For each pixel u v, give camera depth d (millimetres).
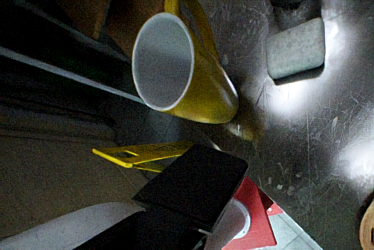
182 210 52
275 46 185
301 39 174
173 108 148
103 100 1595
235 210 397
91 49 1546
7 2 1127
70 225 155
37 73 1245
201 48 139
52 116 1260
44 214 874
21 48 1289
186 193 56
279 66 188
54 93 1456
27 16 1214
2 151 962
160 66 176
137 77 159
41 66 449
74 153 1252
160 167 975
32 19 1237
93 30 799
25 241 145
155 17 138
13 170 929
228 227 341
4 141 1007
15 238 147
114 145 1572
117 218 182
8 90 1181
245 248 443
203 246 59
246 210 412
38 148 1107
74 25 1075
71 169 1146
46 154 1112
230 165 71
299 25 174
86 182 1147
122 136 1571
